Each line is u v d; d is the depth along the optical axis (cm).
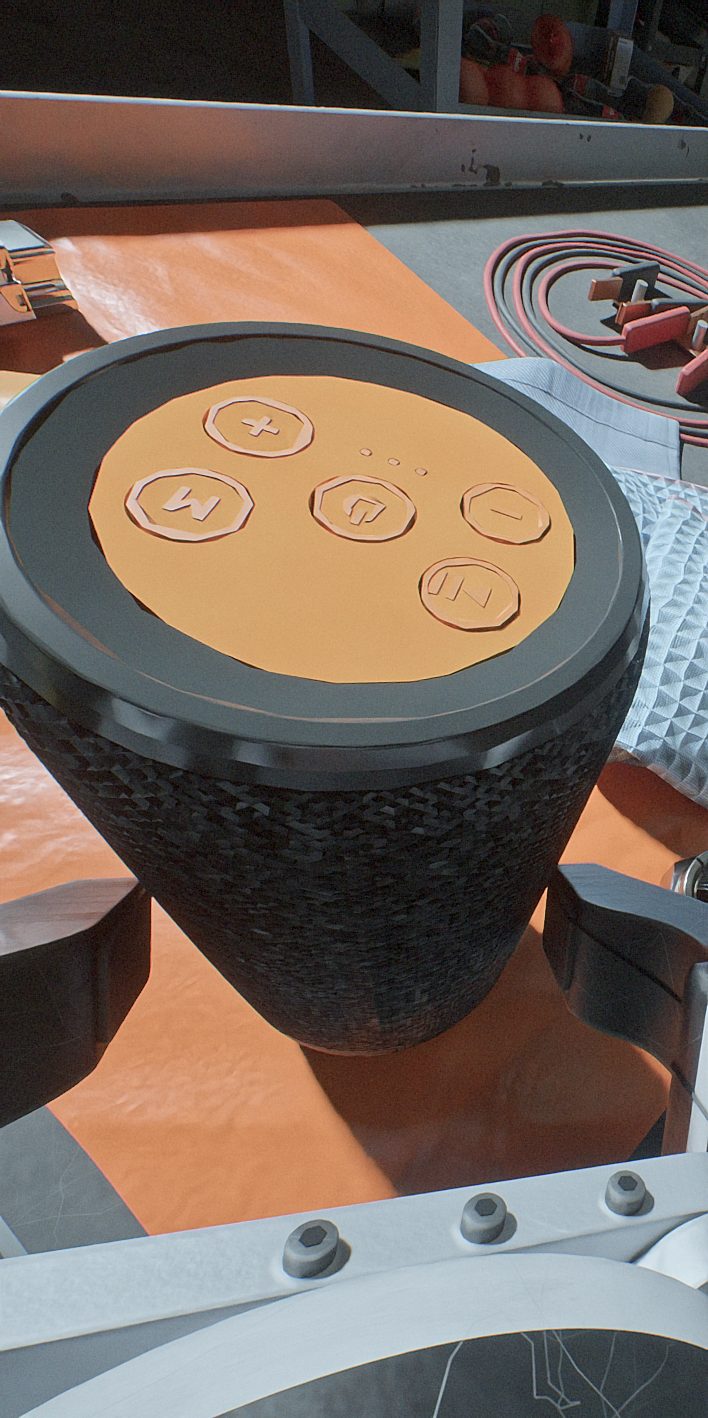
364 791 6.0
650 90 145.7
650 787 25.9
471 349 36.4
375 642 6.4
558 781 7.5
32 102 29.0
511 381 33.6
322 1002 11.4
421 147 41.9
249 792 5.8
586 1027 20.7
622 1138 19.5
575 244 46.3
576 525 8.2
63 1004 8.6
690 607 27.2
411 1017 13.7
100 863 18.6
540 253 44.3
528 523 8.0
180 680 5.5
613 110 139.8
